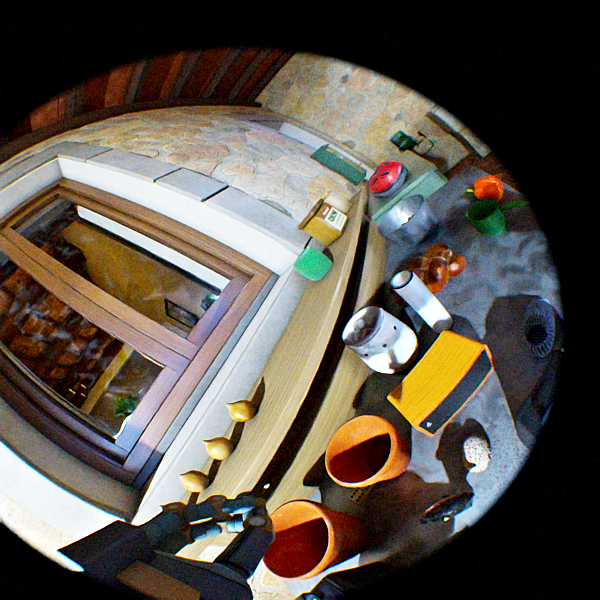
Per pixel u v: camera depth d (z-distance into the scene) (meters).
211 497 0.102
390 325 0.295
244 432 0.288
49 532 0.151
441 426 0.184
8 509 0.131
